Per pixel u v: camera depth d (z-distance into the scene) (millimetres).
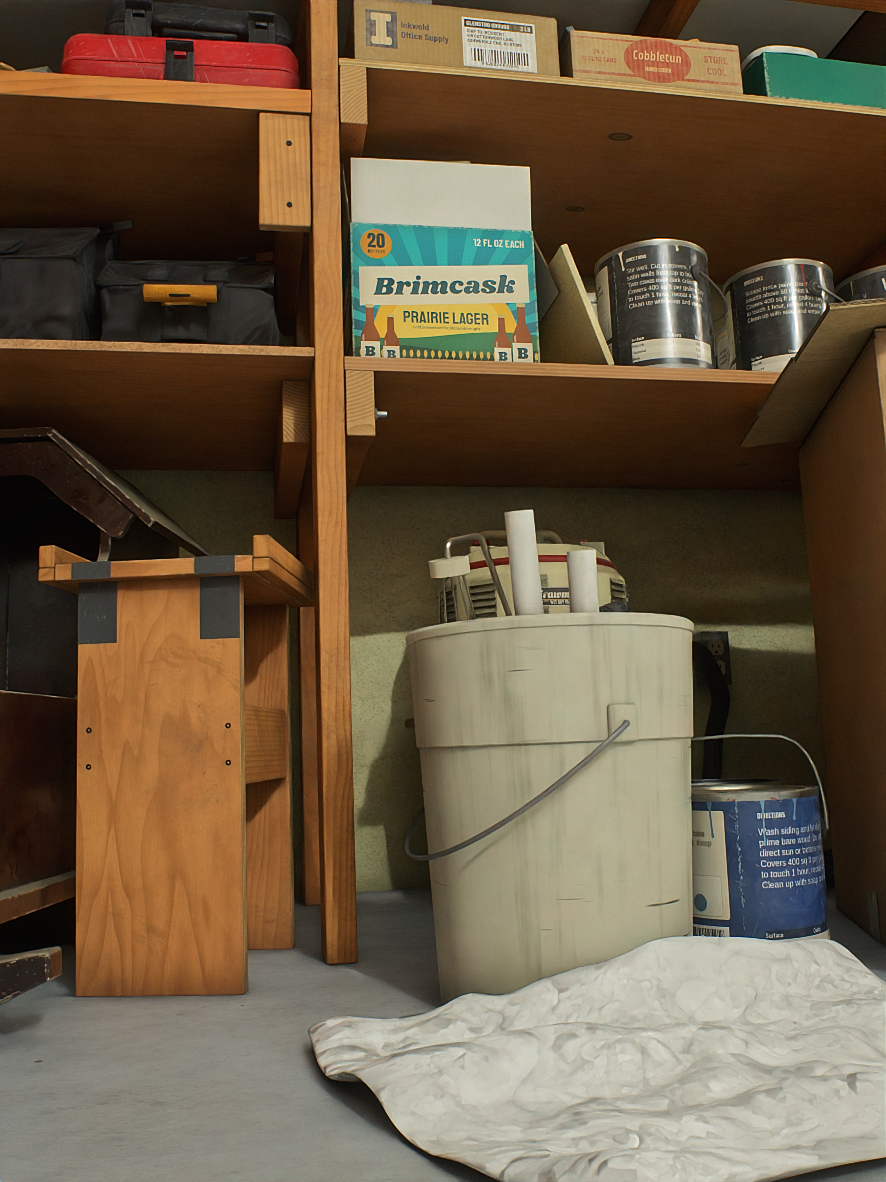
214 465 1847
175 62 1407
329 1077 783
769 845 1072
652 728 969
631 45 1520
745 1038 806
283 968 1229
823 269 1570
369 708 1912
